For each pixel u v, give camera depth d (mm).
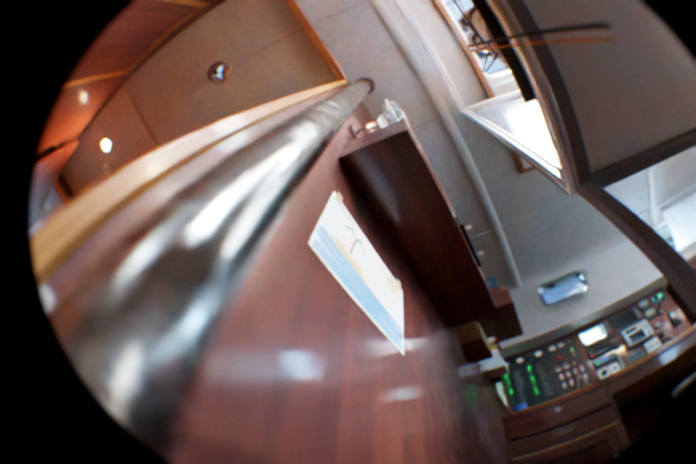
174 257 110
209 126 290
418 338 672
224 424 156
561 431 1004
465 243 861
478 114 1370
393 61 1499
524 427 1133
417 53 1473
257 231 177
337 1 1288
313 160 321
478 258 948
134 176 176
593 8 354
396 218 818
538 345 2027
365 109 1595
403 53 1464
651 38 362
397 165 742
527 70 451
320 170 592
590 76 436
